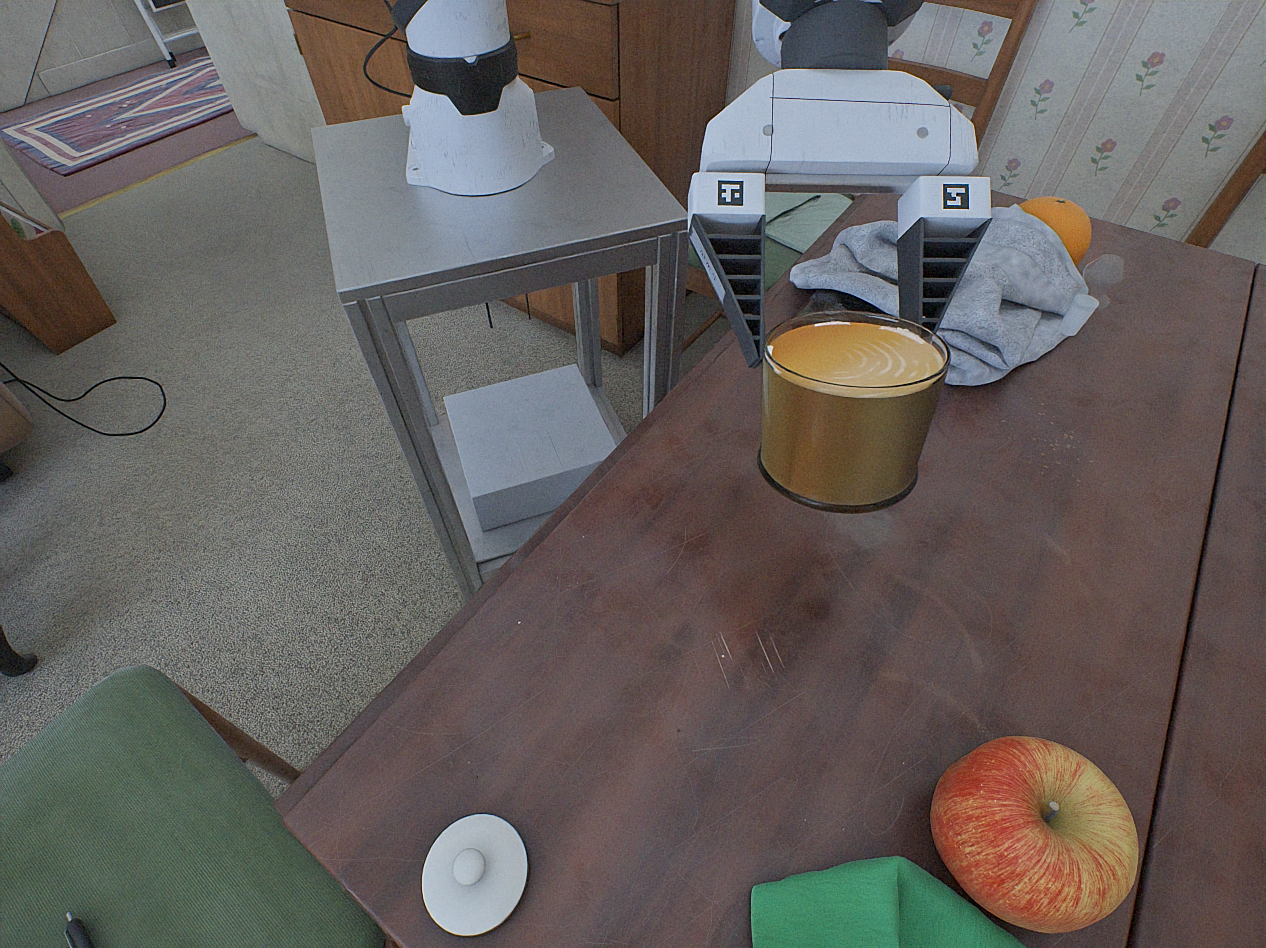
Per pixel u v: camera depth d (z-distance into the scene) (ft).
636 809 1.090
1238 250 3.677
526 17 3.750
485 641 1.283
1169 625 1.289
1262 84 3.217
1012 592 1.339
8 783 1.970
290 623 3.973
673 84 4.171
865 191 1.171
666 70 4.043
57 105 8.955
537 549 1.419
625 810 1.089
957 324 1.620
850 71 1.118
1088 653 1.254
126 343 5.687
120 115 8.673
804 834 1.063
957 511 1.470
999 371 1.703
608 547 1.419
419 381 4.033
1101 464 1.553
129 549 4.327
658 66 3.959
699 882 1.023
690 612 1.318
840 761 1.134
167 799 1.933
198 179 7.567
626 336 5.188
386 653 3.844
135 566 4.243
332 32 4.789
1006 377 1.748
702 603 1.331
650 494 1.510
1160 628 1.285
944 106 1.112
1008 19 3.624
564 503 1.591
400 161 2.735
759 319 1.111
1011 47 3.524
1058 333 1.809
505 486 3.580
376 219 2.441
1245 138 3.373
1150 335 1.852
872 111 1.109
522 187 2.583
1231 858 1.036
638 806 1.092
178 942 1.713
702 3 4.037
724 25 4.344
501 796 1.105
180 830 1.878
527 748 1.154
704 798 1.099
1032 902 0.858
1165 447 1.585
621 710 1.194
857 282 1.747
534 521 3.834
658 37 3.835
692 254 3.838
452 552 3.415
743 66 4.634
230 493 4.618
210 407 5.171
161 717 2.103
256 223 6.934
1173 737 1.156
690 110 4.471
